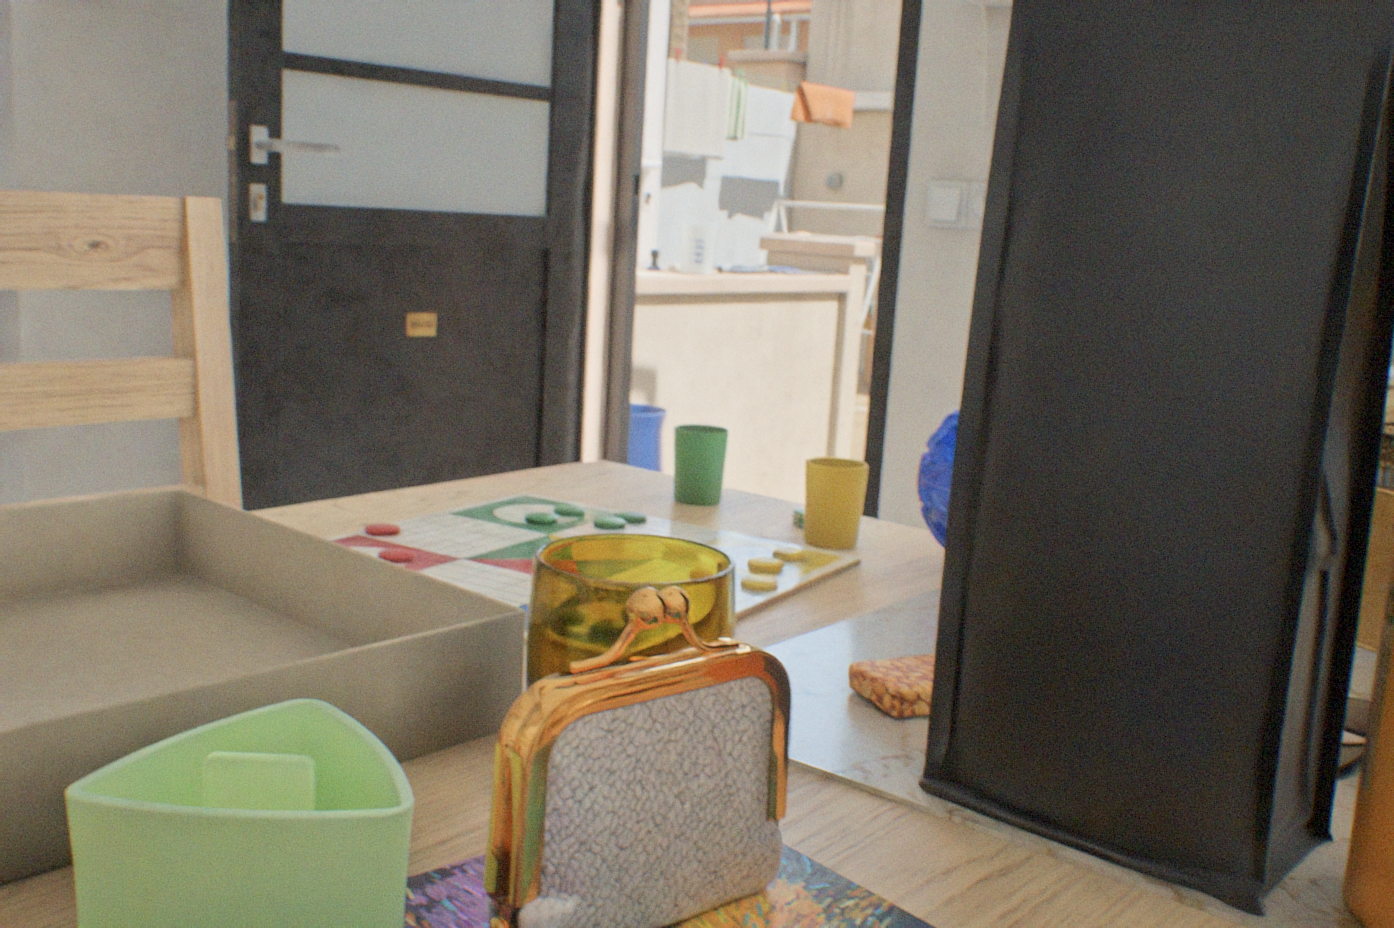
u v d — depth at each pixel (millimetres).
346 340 2698
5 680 585
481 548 844
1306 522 432
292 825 382
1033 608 484
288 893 387
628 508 1002
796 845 484
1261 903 448
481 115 2837
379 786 425
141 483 2796
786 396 4328
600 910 398
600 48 3057
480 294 2904
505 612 575
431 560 809
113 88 2620
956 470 512
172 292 1190
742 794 429
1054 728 483
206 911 387
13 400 1075
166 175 2730
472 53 2796
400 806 391
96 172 2620
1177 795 460
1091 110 462
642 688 403
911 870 470
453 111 2788
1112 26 459
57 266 1099
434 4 2715
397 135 2707
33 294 2565
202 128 2774
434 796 505
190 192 2776
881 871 468
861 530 977
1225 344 438
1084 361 465
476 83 2800
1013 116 493
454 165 2812
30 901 416
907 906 445
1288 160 426
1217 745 452
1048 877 471
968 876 468
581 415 3204
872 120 8458
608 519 921
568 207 3014
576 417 3209
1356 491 480
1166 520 450
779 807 451
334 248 2645
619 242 3263
